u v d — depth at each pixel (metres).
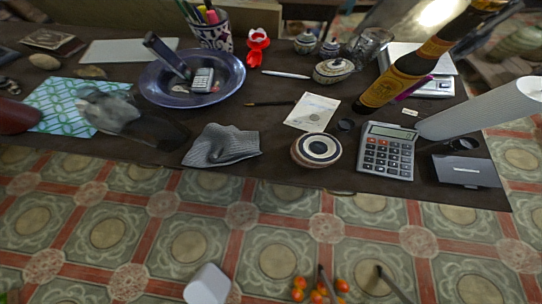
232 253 1.040
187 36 0.513
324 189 0.393
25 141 0.360
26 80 0.444
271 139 0.348
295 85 0.413
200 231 1.098
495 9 0.157
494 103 0.229
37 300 0.961
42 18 1.032
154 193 1.214
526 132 1.360
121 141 0.354
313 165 0.264
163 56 0.329
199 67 0.429
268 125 0.363
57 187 1.252
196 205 1.170
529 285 0.939
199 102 0.342
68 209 1.179
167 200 1.190
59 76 0.447
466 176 0.290
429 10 1.128
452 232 1.061
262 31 0.435
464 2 1.019
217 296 0.804
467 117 0.261
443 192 0.294
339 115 0.371
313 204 1.155
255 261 1.019
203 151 0.320
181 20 0.505
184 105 0.338
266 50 0.475
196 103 0.340
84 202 1.198
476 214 1.104
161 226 1.117
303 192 1.192
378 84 0.284
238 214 1.138
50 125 0.375
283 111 0.379
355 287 0.953
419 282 0.956
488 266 0.981
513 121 1.408
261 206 1.157
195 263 1.021
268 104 0.382
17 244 1.090
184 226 1.113
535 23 1.993
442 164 0.301
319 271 0.977
